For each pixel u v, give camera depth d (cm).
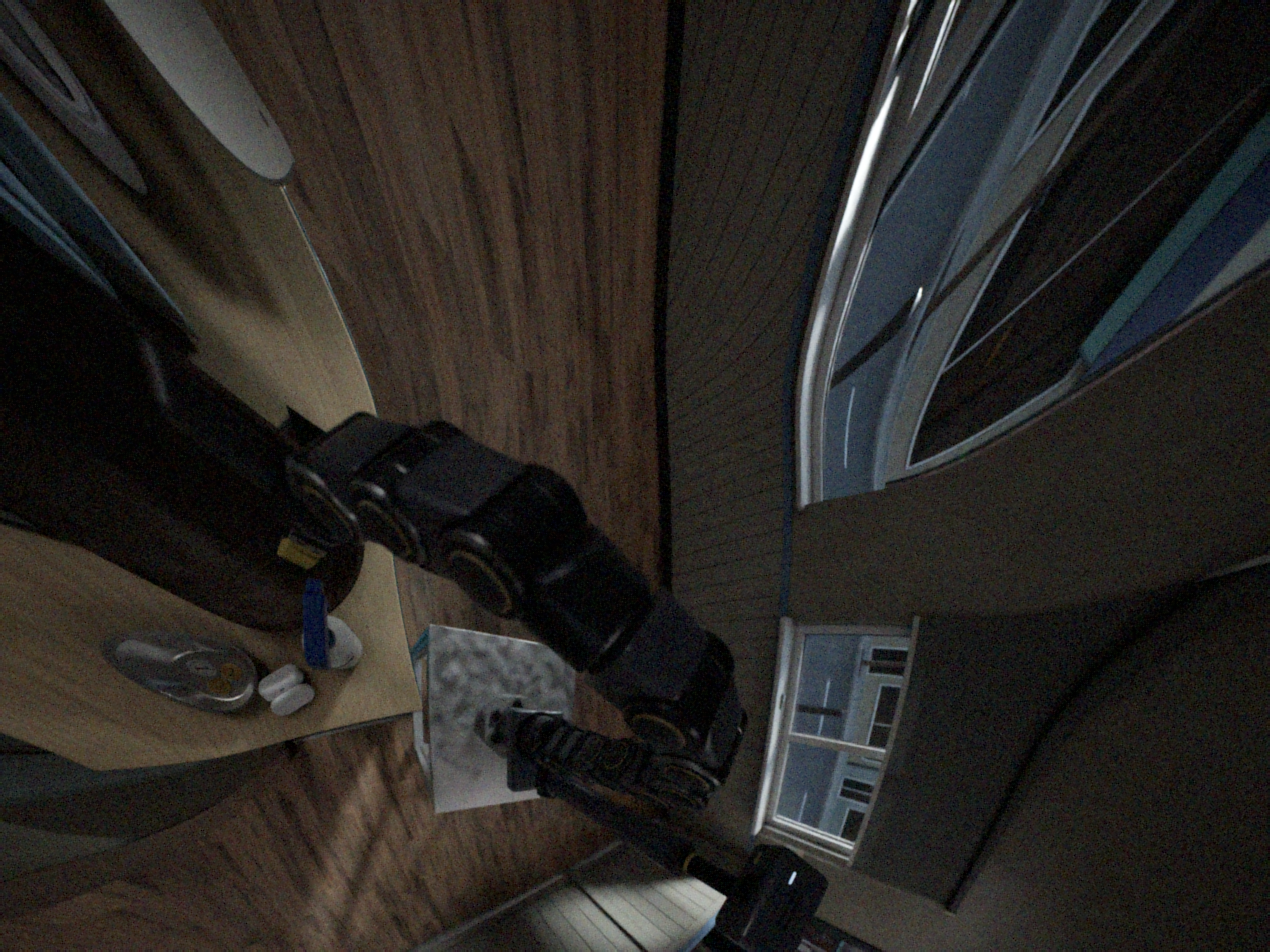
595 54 96.2
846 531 107.8
